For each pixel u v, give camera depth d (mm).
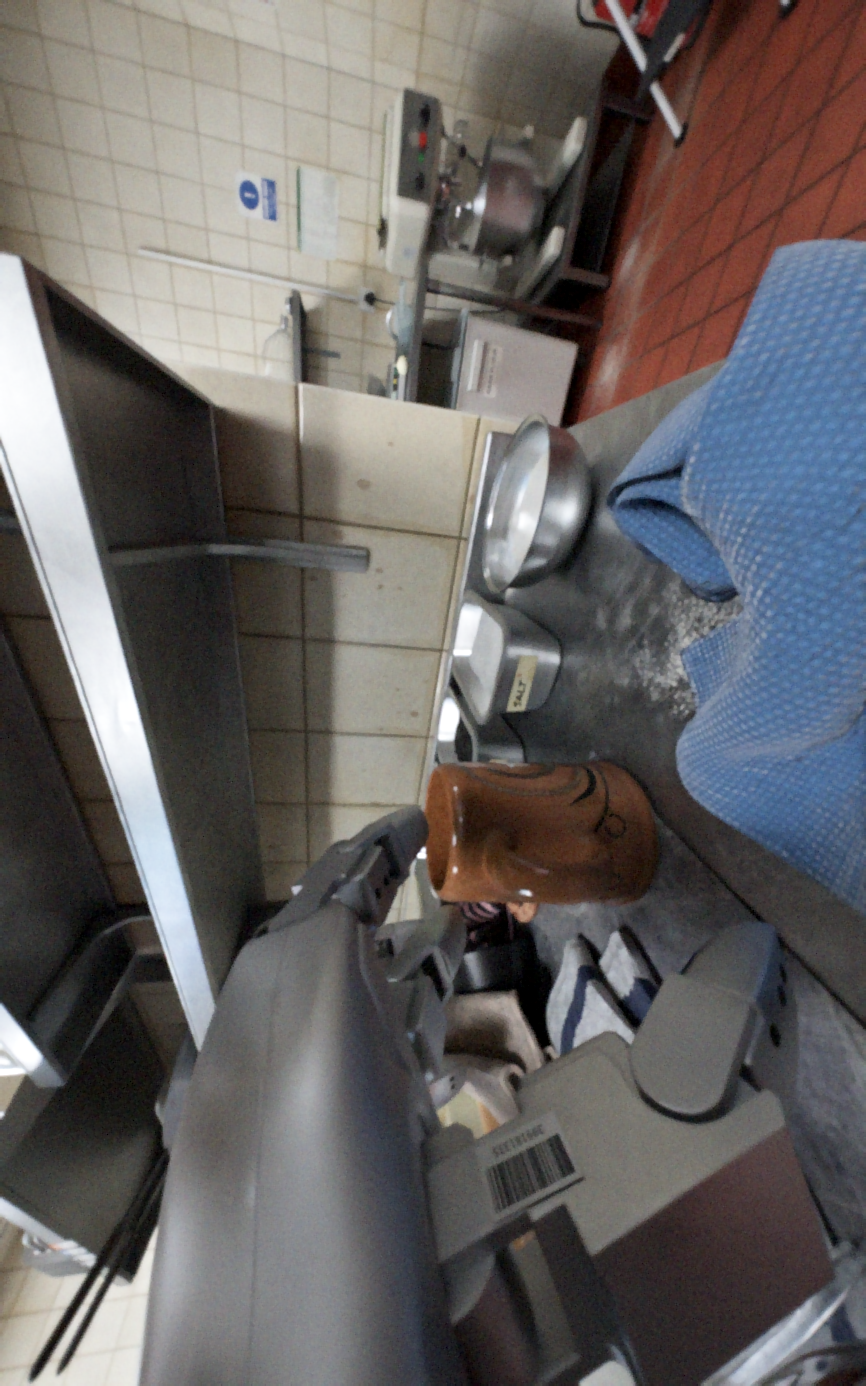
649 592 242
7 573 448
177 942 419
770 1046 68
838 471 93
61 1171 729
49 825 593
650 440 153
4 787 513
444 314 2141
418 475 443
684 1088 61
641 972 213
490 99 1745
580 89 1662
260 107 1739
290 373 2194
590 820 219
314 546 461
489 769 239
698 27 1280
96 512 227
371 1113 58
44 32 1591
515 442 335
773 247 1015
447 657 533
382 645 541
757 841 159
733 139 1149
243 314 2057
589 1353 54
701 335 1225
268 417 403
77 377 250
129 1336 2006
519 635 325
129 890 722
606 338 1733
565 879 172
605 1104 63
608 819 221
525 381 1814
